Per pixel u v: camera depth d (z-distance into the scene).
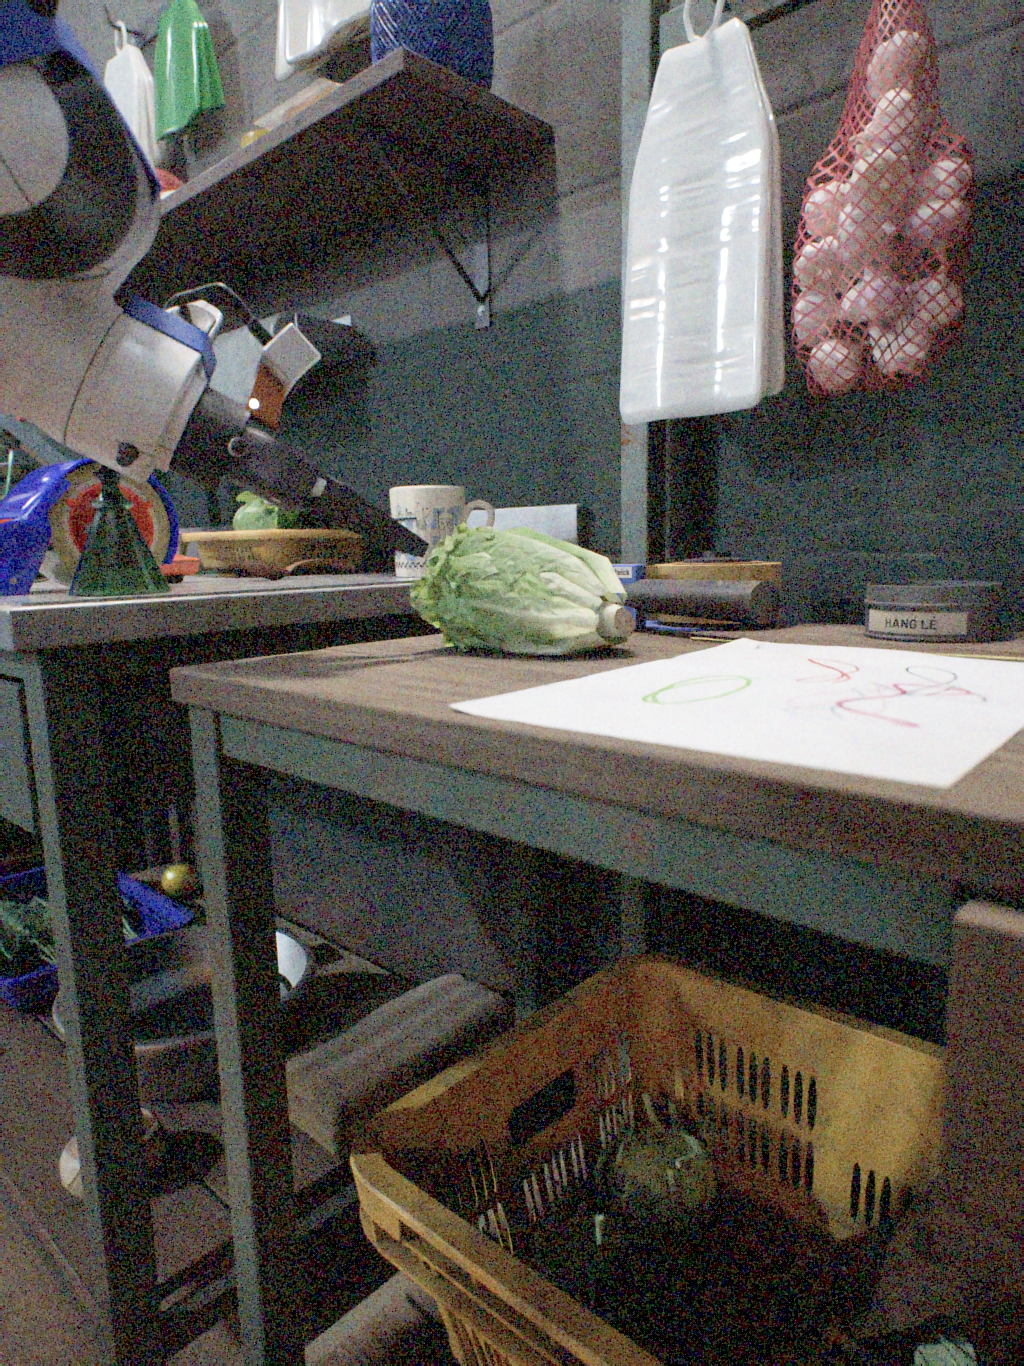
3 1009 1.258
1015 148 0.676
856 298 0.637
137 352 0.485
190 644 0.703
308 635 0.785
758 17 0.746
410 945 1.360
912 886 0.263
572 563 0.565
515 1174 0.723
